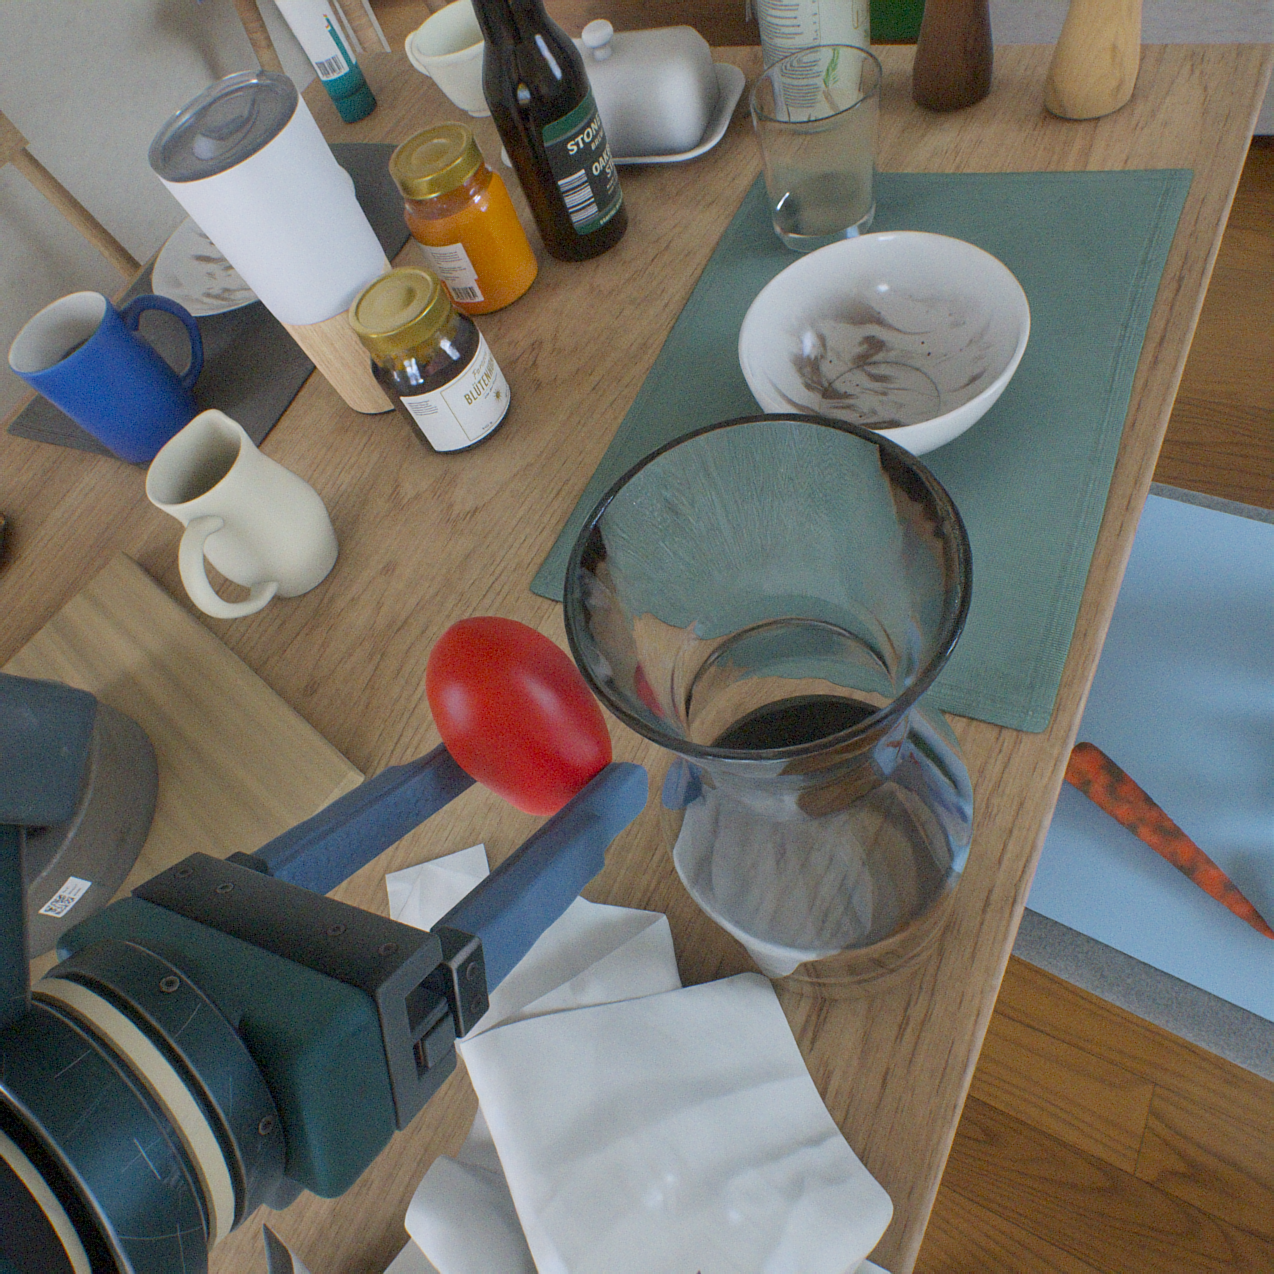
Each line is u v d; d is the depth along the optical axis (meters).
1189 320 0.452
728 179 0.612
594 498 0.498
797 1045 0.338
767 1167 0.289
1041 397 0.451
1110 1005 0.942
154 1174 0.137
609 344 0.561
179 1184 0.139
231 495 0.449
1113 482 0.418
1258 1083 0.876
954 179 0.548
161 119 1.315
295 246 0.468
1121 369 0.446
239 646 0.520
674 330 0.548
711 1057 0.318
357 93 0.784
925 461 0.450
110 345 0.561
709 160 0.629
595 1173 0.274
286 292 0.491
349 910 0.193
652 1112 0.291
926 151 0.571
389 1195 0.350
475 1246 0.278
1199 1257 0.825
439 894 0.353
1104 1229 0.853
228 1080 0.153
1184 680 0.642
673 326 0.551
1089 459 0.425
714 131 0.626
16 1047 0.138
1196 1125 0.873
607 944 0.368
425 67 0.708
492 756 0.264
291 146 0.437
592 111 0.534
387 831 0.266
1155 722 0.633
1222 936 0.558
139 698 0.502
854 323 0.476
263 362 0.652
